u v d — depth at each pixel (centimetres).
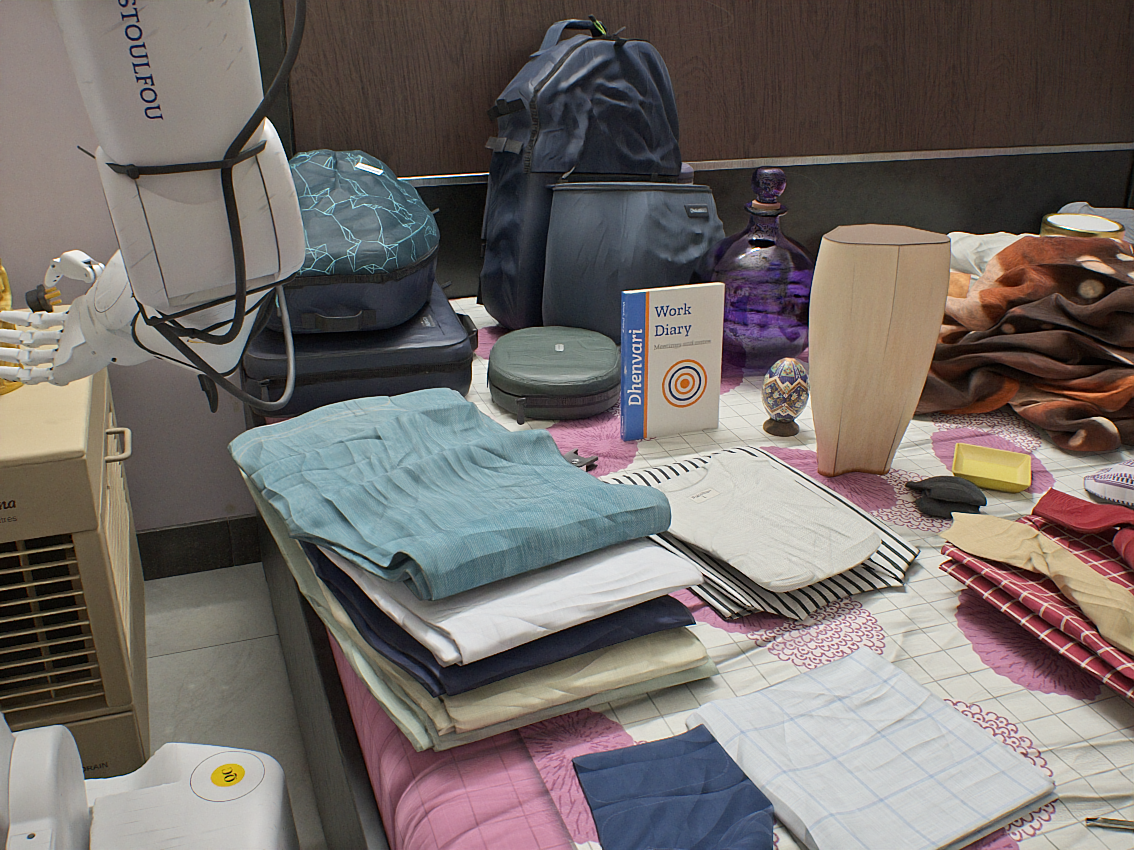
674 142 167.8
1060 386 137.1
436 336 138.7
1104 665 85.6
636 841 72.1
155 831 88.1
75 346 96.1
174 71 49.0
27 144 156.9
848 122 195.4
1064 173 217.8
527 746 81.3
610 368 137.2
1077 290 141.2
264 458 110.3
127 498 166.4
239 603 184.7
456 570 84.1
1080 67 209.9
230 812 90.3
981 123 205.8
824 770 77.9
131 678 129.6
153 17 47.7
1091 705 86.5
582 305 149.6
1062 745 82.1
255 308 68.4
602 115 156.2
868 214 204.7
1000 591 94.7
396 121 167.0
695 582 88.6
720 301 129.3
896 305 112.4
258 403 68.9
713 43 181.2
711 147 187.5
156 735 153.6
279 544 105.5
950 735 81.6
